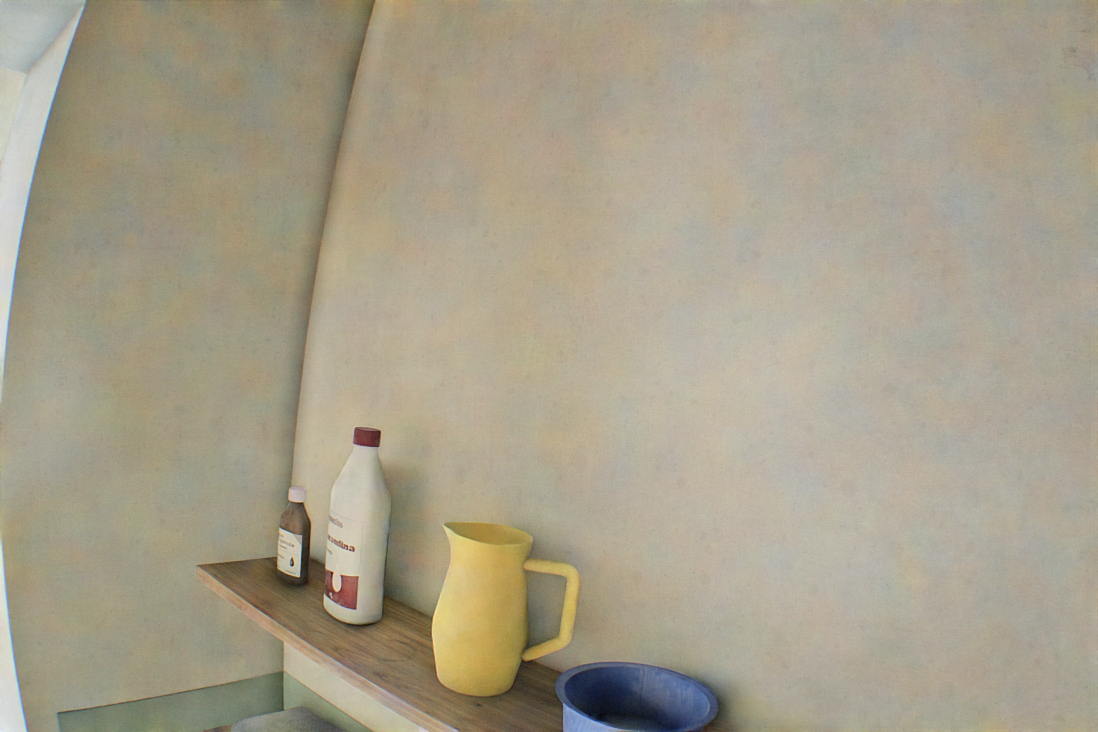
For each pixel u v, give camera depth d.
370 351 1.087
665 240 0.813
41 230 0.758
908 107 0.652
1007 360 0.589
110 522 0.896
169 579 0.988
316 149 1.142
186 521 1.014
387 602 0.997
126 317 0.895
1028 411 0.573
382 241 1.091
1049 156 0.562
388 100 1.118
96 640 0.869
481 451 0.946
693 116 0.800
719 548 0.750
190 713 1.014
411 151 1.071
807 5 0.719
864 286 0.679
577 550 0.852
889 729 0.617
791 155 0.729
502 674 0.742
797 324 0.719
